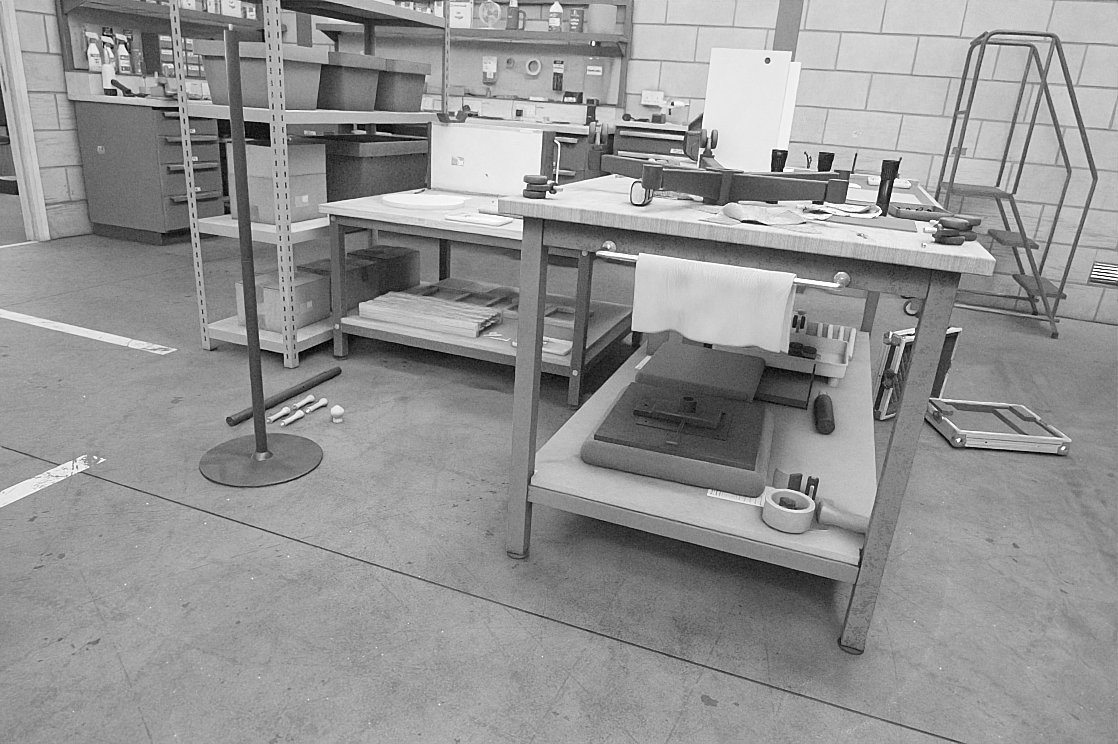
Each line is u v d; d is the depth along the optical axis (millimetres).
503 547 1834
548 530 1921
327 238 5376
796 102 4796
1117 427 2890
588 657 1488
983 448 2608
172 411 2439
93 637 1439
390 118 3169
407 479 2122
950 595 1767
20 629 1443
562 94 5275
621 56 5099
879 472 2372
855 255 1279
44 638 1426
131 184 4703
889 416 2789
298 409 2524
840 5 4543
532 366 1618
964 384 3257
